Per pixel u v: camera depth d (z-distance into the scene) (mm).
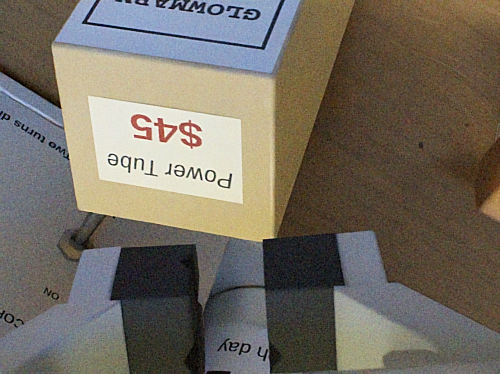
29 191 380
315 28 276
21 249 366
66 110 255
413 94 386
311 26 269
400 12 365
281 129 252
